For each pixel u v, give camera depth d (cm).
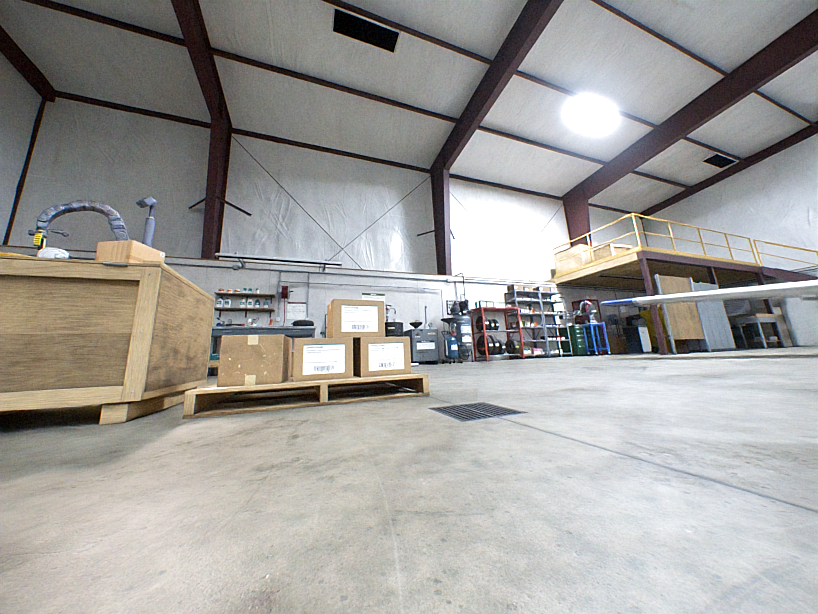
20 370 112.3
